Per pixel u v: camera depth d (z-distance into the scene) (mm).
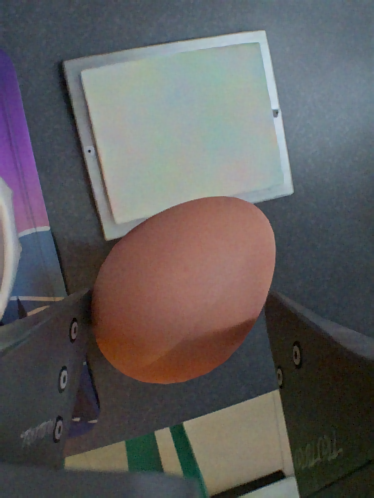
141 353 121
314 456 95
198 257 118
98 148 200
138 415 248
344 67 233
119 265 125
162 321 116
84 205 215
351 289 266
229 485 1422
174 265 117
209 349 122
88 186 213
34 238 209
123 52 198
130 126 201
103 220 213
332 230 253
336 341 86
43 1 188
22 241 208
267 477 1439
